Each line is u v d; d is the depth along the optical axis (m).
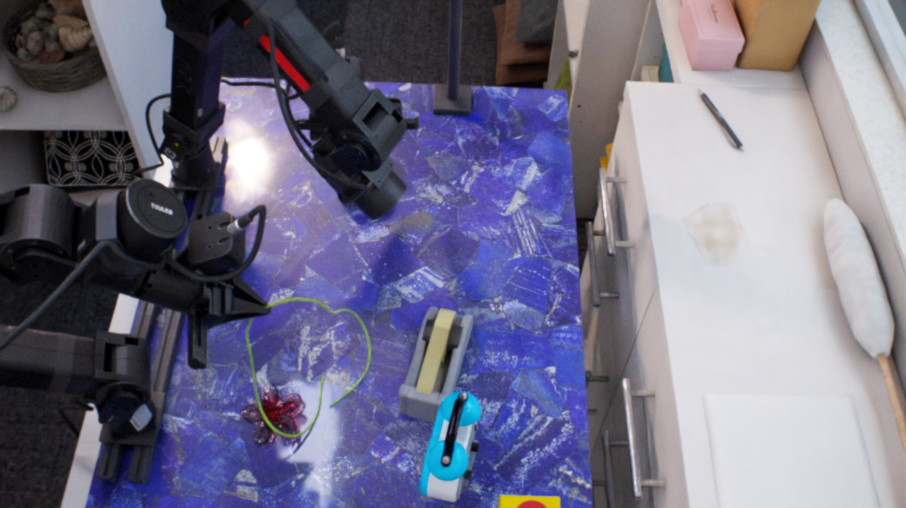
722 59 1.402
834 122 1.308
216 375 1.099
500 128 1.377
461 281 1.201
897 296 1.104
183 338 1.129
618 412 1.403
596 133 2.049
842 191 1.278
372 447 1.050
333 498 1.008
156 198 0.755
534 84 2.601
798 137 1.339
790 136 1.339
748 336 1.117
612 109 1.986
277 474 1.023
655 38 1.782
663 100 1.375
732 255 1.195
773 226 1.229
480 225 1.260
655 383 1.169
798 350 1.106
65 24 1.838
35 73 1.785
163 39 1.963
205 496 1.002
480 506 1.010
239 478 1.017
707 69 1.419
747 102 1.381
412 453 1.047
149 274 0.795
